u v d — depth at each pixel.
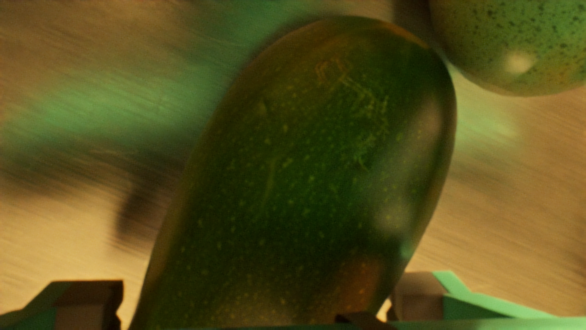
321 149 0.100
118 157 0.148
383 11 0.156
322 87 0.103
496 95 0.158
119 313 0.147
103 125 0.148
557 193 0.159
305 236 0.099
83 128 0.147
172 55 0.150
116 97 0.148
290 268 0.099
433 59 0.114
